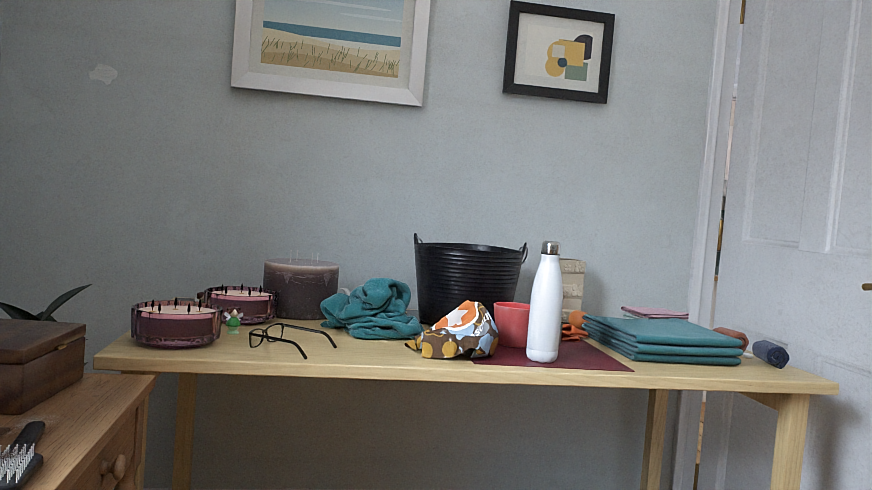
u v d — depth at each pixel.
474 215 2.187
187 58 2.011
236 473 2.111
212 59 2.023
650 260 2.299
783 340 1.973
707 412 2.339
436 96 2.143
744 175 2.224
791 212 2.004
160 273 2.036
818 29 1.945
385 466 2.189
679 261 2.317
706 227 2.299
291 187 2.085
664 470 2.357
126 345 1.383
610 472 2.323
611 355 1.671
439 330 1.552
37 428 0.948
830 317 1.794
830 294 1.800
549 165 2.219
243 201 2.064
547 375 1.441
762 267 2.095
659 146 2.279
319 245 2.110
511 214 2.207
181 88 2.014
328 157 2.098
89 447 0.927
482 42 2.156
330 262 1.952
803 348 1.887
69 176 1.977
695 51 2.279
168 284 2.042
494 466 2.251
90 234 1.997
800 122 1.993
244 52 2.005
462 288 1.813
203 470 2.093
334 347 1.505
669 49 2.263
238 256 2.071
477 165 2.178
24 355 1.025
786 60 2.078
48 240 1.978
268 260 1.869
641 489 2.255
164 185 2.023
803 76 1.995
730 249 2.273
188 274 2.050
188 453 1.971
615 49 2.232
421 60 2.094
